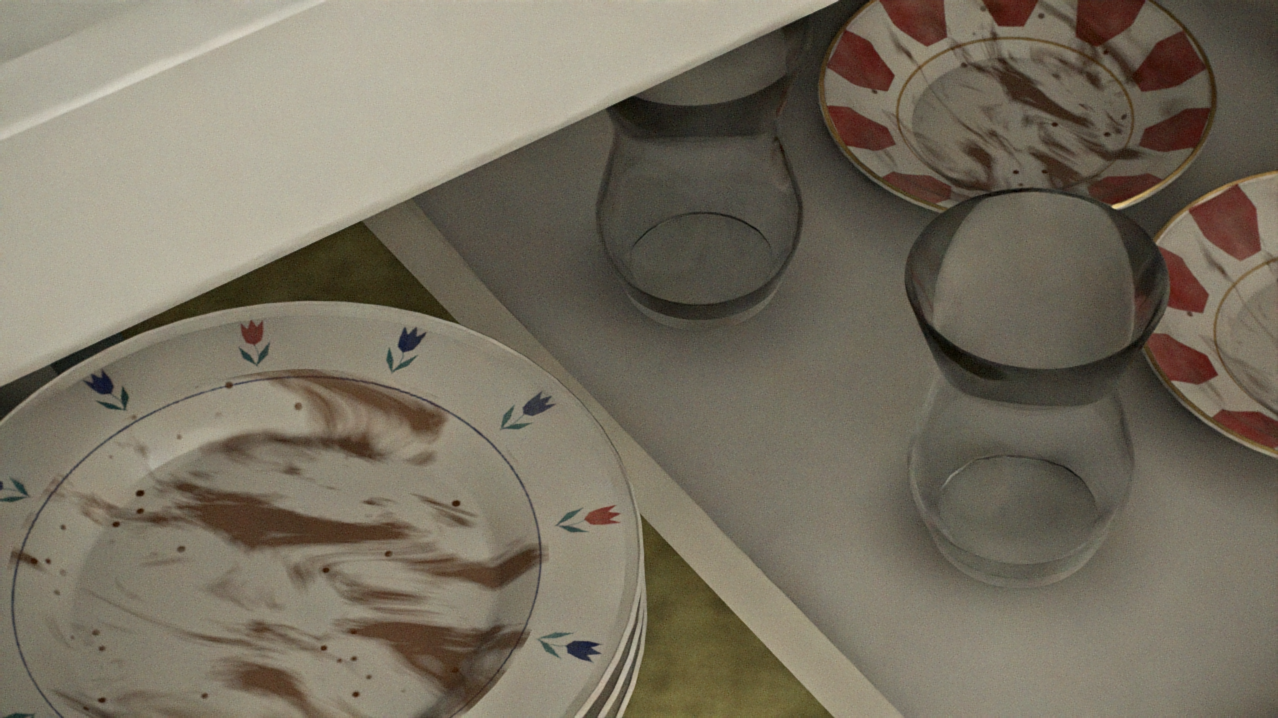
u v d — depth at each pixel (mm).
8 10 387
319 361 726
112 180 352
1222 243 795
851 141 821
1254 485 755
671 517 738
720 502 758
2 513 696
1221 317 785
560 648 663
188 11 351
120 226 357
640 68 392
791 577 740
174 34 348
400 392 720
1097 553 742
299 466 716
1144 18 853
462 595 687
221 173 361
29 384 777
